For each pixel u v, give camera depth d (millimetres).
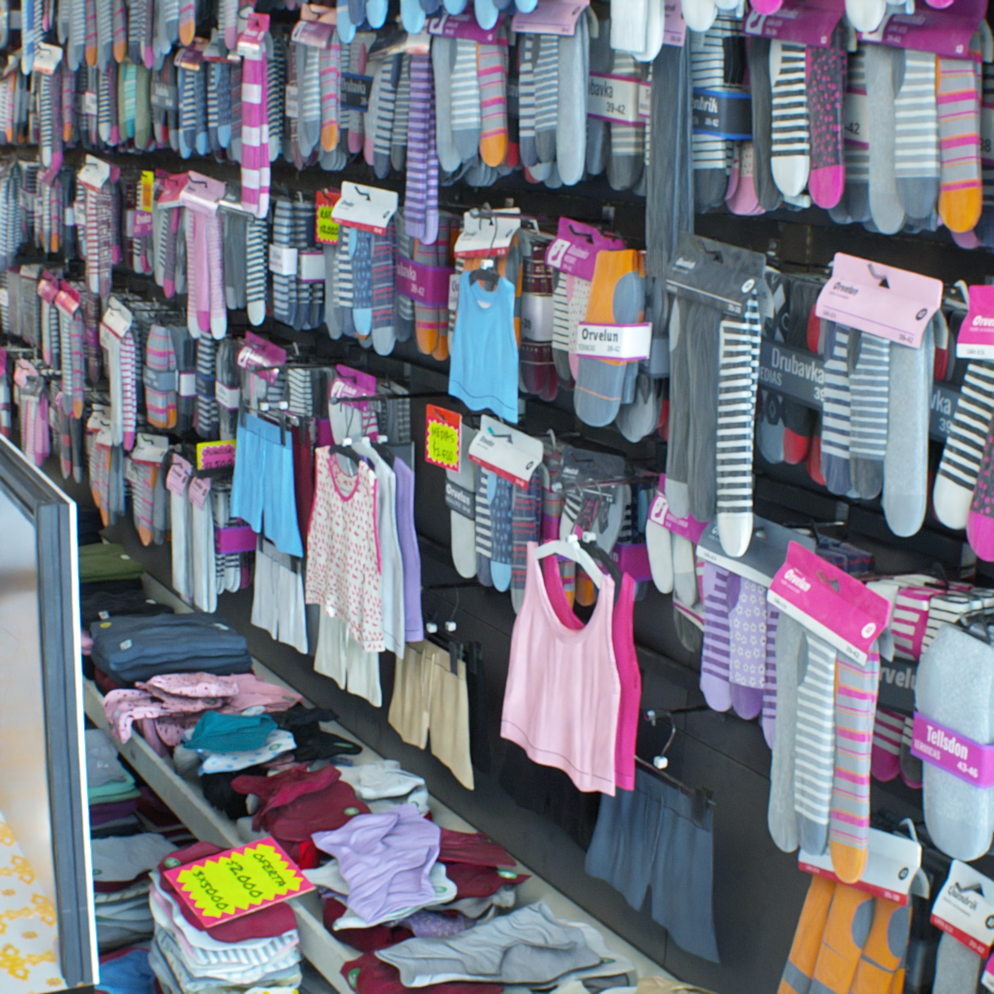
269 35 3077
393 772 3067
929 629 1849
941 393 1820
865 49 1873
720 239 2306
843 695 1794
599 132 2361
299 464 3179
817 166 1896
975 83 1675
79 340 4318
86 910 2140
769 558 2021
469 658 2887
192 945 2561
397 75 2783
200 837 3069
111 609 3933
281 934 2587
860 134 1891
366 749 3527
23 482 2107
